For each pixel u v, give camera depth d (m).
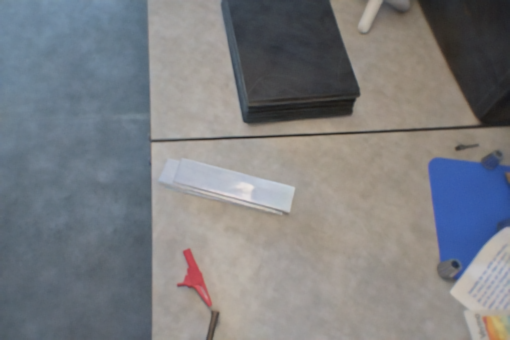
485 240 0.728
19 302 1.371
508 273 0.704
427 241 0.721
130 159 1.638
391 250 0.706
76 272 1.427
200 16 0.905
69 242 1.470
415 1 0.992
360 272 0.684
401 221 0.733
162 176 0.713
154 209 0.697
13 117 1.670
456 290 0.685
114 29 1.926
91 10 1.962
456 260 0.669
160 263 0.657
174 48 0.858
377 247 0.706
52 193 1.544
